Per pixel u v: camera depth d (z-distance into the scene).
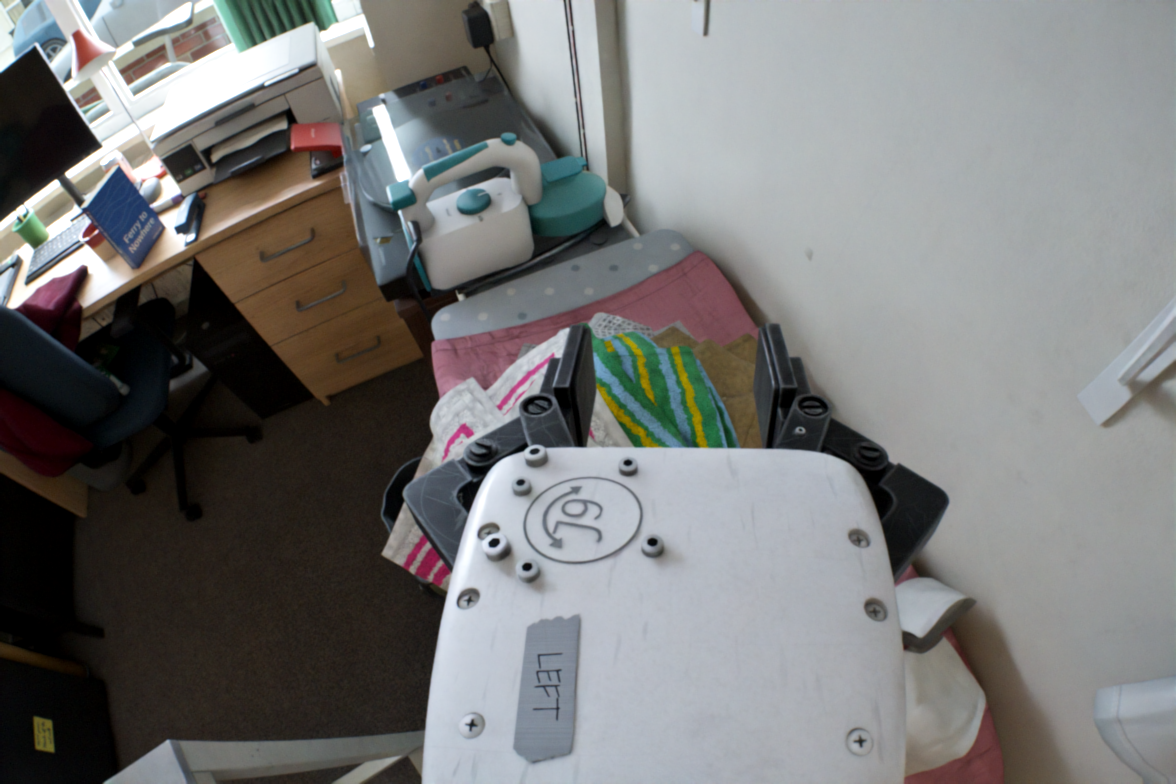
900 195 0.330
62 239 1.079
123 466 1.554
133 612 1.328
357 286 1.295
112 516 1.499
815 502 0.119
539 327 0.597
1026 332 0.270
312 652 1.264
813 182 0.416
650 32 0.547
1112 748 0.185
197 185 1.063
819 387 0.540
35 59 0.680
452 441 0.519
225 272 1.086
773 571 0.105
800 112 0.389
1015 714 0.358
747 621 0.096
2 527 1.109
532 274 0.642
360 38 1.438
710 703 0.085
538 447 0.141
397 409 1.607
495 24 0.934
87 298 0.955
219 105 0.950
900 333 0.389
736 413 0.485
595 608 0.102
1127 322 0.198
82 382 0.907
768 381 0.174
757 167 0.484
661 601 0.102
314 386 1.510
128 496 1.533
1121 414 0.217
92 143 0.911
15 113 0.734
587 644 0.097
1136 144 0.157
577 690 0.090
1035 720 0.332
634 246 0.649
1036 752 0.332
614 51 0.641
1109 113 0.163
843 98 0.337
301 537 1.426
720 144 0.528
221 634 1.293
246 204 1.021
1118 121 0.161
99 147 0.930
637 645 0.095
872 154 0.338
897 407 0.426
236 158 1.024
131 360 1.206
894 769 0.074
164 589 1.364
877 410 0.456
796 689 0.085
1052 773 0.311
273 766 0.525
